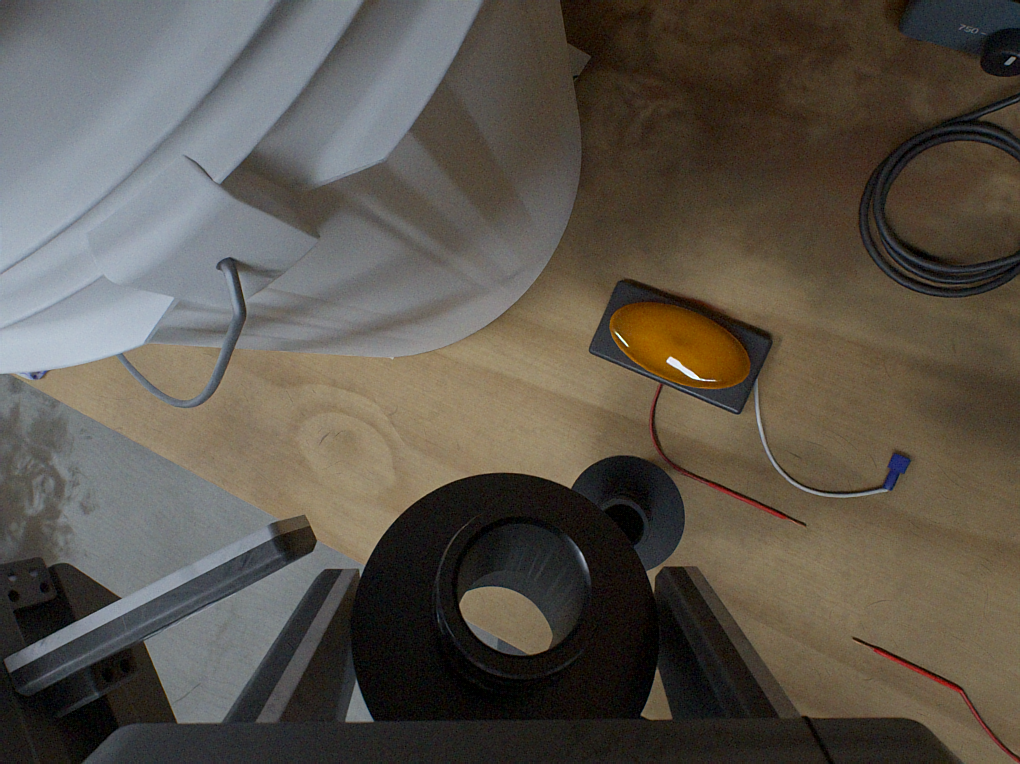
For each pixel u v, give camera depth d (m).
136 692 0.163
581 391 0.412
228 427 0.468
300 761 0.067
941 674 0.362
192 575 0.136
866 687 0.371
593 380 0.410
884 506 0.371
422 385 0.436
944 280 0.363
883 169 0.366
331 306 0.241
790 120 0.388
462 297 0.331
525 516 0.106
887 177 0.369
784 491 0.383
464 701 0.122
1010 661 0.355
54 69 0.095
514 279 0.376
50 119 0.101
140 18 0.098
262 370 0.463
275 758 0.068
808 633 0.378
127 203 0.125
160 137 0.108
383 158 0.154
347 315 0.261
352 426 0.446
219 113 0.121
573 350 0.413
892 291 0.373
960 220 0.366
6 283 0.132
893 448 0.371
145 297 0.165
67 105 0.101
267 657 0.103
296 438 0.455
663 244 0.402
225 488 0.467
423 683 0.123
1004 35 0.328
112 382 0.491
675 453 0.398
